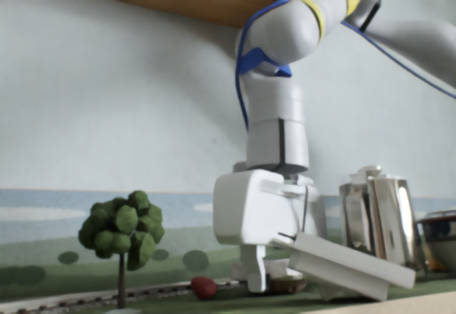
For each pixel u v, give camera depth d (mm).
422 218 553
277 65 515
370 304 332
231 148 856
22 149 673
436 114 1204
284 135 460
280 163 453
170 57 842
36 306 393
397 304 345
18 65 702
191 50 869
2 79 685
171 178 779
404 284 330
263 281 416
